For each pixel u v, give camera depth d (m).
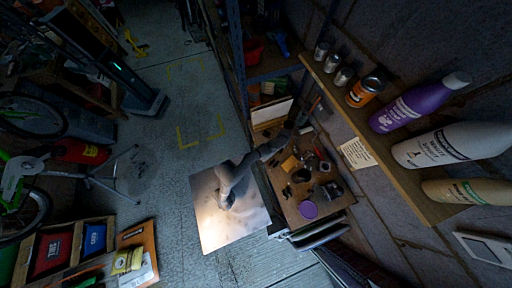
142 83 1.715
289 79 1.041
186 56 2.629
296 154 0.885
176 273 1.369
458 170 0.360
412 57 0.370
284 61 0.710
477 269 0.391
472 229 0.373
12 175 0.808
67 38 1.075
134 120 2.094
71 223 1.231
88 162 1.705
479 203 0.281
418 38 0.348
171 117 2.096
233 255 1.412
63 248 1.142
